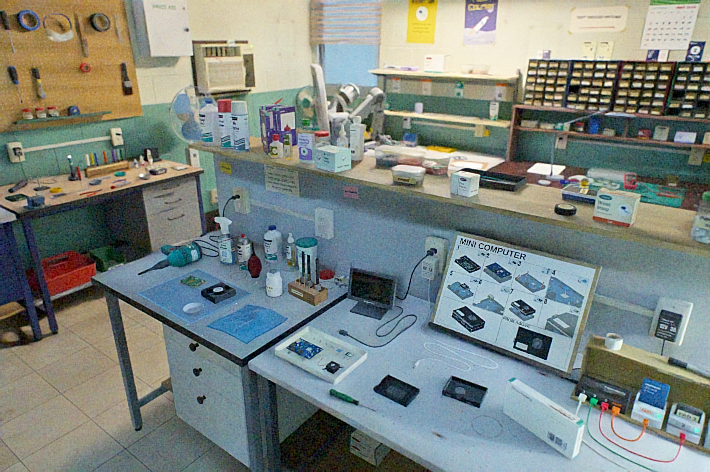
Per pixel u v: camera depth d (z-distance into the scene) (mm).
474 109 4225
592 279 1380
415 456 1143
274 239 2049
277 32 4660
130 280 1942
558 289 1424
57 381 2601
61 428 2293
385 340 1563
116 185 3097
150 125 3846
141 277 1966
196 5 3929
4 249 2676
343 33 4754
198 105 4012
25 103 3113
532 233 1484
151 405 2431
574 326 1388
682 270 1274
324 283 1921
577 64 3616
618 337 1314
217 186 2362
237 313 1709
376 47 4724
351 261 1974
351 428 2205
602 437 1192
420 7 4241
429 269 1663
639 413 1221
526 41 3814
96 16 3277
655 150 3503
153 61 3748
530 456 1136
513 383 1220
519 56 3877
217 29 4132
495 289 1521
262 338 1572
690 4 3165
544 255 1458
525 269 1481
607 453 1147
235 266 2061
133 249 3798
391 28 4467
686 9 3184
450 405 1290
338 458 1903
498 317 1505
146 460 2120
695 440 1160
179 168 3537
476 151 4328
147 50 3578
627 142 3607
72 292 3199
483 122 4000
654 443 1177
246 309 1734
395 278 1651
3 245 2667
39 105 3178
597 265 1378
